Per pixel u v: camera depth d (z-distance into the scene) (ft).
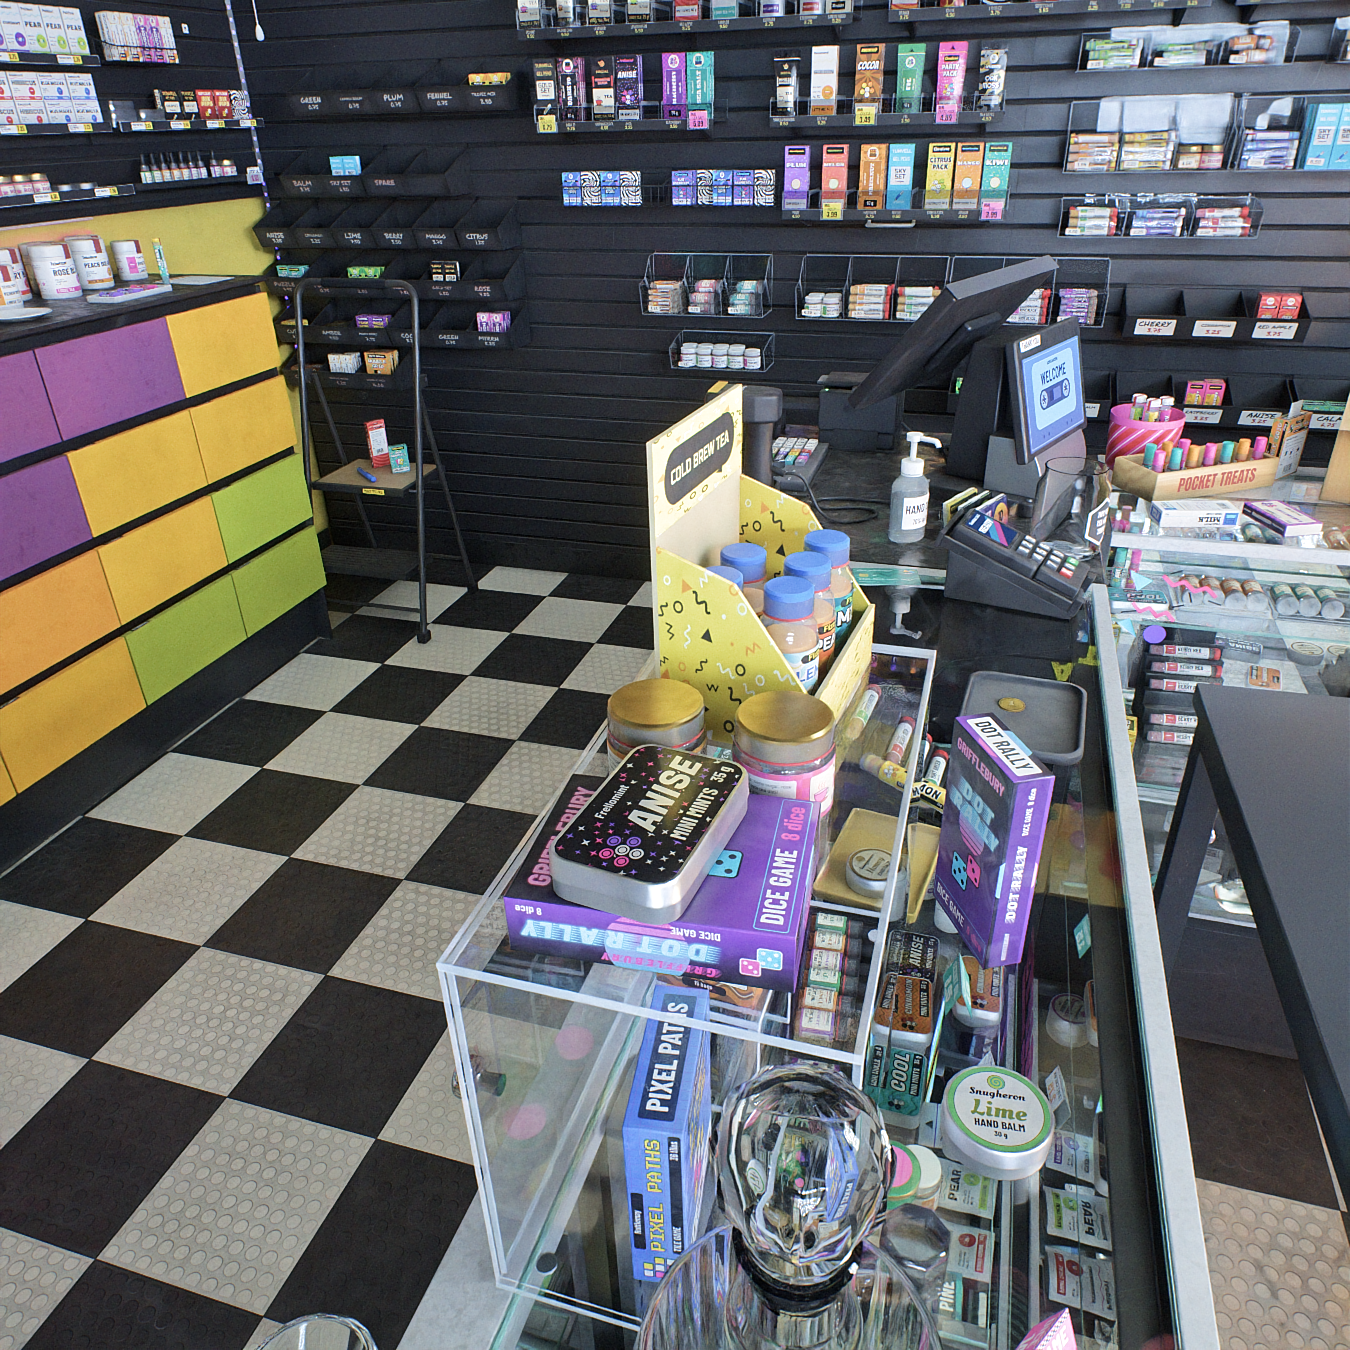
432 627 11.231
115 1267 5.009
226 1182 5.397
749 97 9.468
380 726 9.422
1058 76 8.702
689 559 1.884
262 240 11.058
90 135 9.116
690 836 1.375
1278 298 8.612
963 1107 1.994
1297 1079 5.801
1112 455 5.617
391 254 11.212
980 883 2.371
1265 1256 4.921
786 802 1.552
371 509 12.900
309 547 10.375
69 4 8.779
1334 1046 2.639
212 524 9.026
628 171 9.718
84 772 8.303
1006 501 4.794
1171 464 5.201
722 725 1.845
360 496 12.856
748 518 2.100
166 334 8.273
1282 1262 4.893
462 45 9.993
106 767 8.514
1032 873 2.298
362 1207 5.255
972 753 2.324
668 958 1.366
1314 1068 2.685
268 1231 5.153
